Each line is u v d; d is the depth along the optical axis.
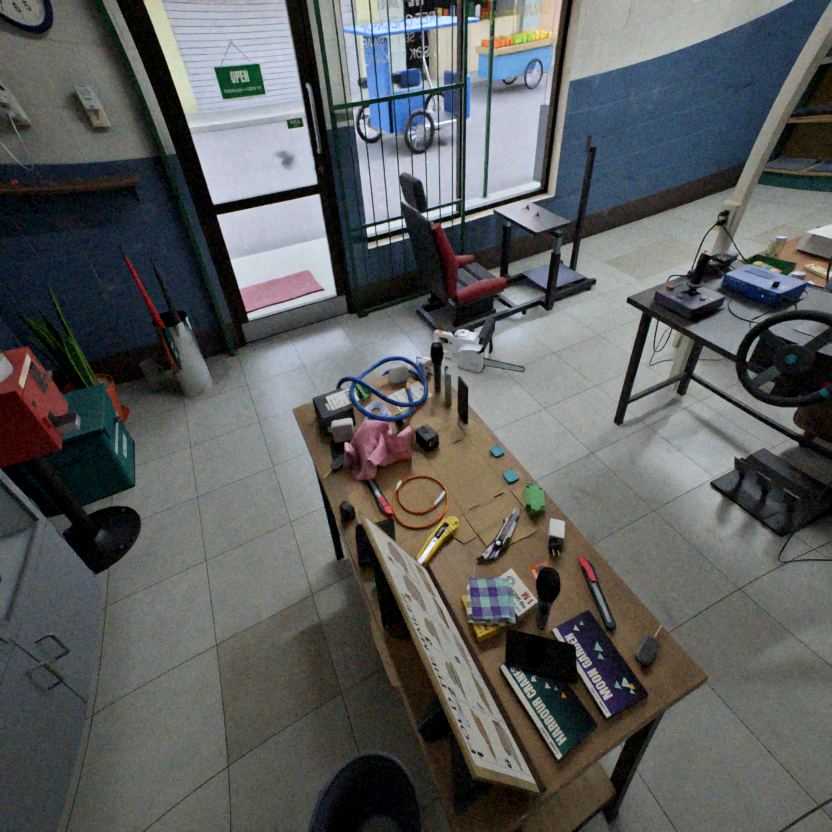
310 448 1.527
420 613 0.861
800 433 2.558
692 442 2.550
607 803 1.383
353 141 3.166
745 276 2.150
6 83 2.443
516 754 0.851
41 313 2.622
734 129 4.745
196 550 2.249
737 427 2.612
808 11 4.441
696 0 3.870
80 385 2.783
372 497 1.357
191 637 1.949
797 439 2.345
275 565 2.158
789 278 2.102
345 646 1.874
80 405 2.474
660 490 2.331
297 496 2.443
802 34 4.537
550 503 1.307
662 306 2.136
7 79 2.439
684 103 4.302
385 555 0.896
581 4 3.444
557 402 2.853
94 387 2.583
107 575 2.191
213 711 1.749
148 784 1.632
